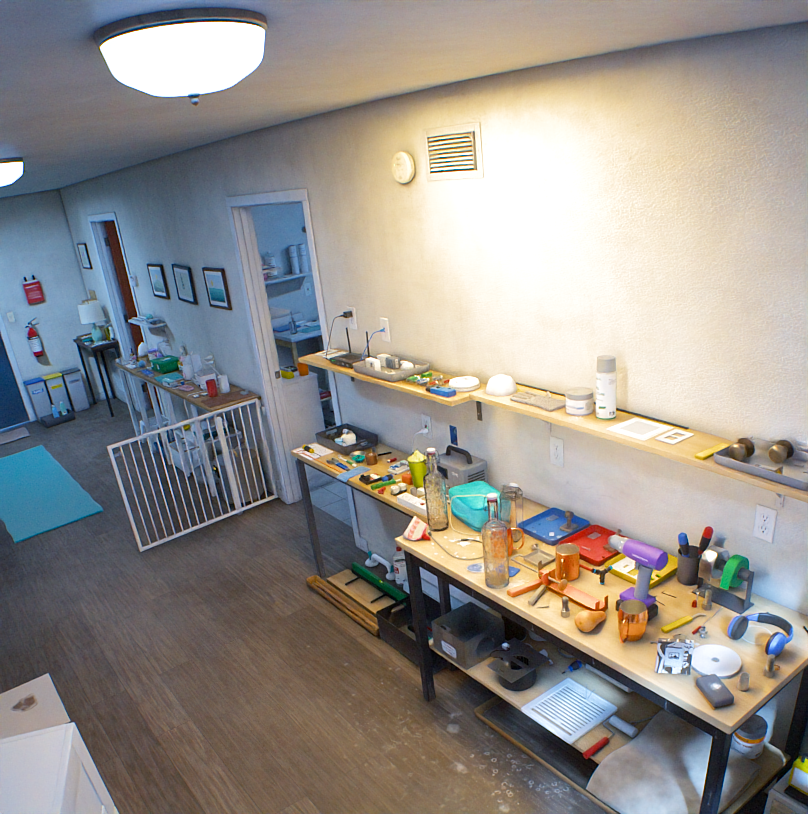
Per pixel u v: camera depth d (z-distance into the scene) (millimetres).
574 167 2221
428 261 2980
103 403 8289
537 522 2878
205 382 5177
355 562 4298
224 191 4203
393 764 2932
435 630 3025
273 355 4735
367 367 3347
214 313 5032
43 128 2173
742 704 1885
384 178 2984
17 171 3015
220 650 3722
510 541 2637
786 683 1978
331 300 3710
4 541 5154
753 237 1860
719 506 2313
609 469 2643
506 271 2652
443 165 2673
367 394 3788
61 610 4206
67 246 7555
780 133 1686
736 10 1385
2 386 7661
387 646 3640
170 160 4669
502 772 2845
